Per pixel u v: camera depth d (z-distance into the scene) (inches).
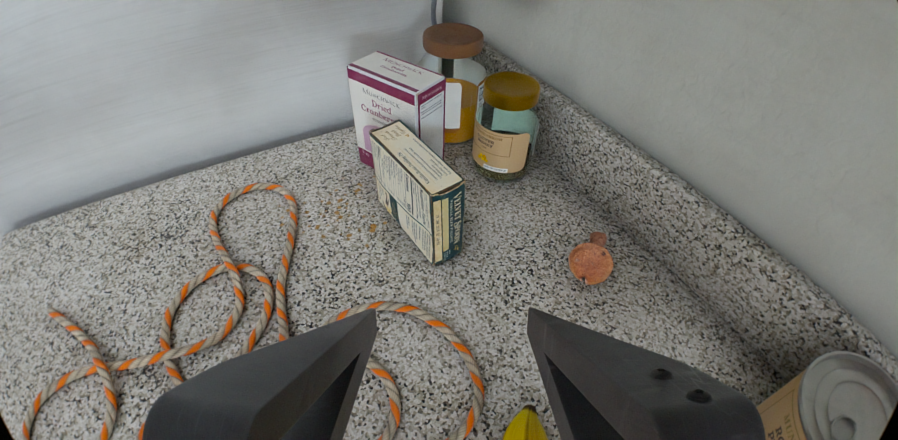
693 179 13.84
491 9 20.72
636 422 2.75
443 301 14.00
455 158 19.70
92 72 14.79
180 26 15.54
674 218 14.18
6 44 12.34
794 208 11.03
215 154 19.63
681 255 14.38
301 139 21.50
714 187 13.21
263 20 17.04
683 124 13.52
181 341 12.58
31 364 11.46
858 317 10.01
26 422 9.81
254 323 13.19
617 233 16.44
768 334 12.09
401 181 14.17
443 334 13.02
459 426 11.12
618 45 14.79
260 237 15.84
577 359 3.83
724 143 12.42
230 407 2.66
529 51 19.26
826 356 8.80
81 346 12.15
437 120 16.45
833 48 8.87
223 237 15.78
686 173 14.02
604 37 15.22
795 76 9.94
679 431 2.48
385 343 12.85
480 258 15.37
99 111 15.77
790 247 11.45
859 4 7.92
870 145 8.76
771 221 11.78
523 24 18.99
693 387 2.88
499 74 17.10
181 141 18.39
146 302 13.53
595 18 15.28
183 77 16.78
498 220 16.81
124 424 10.57
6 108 13.60
